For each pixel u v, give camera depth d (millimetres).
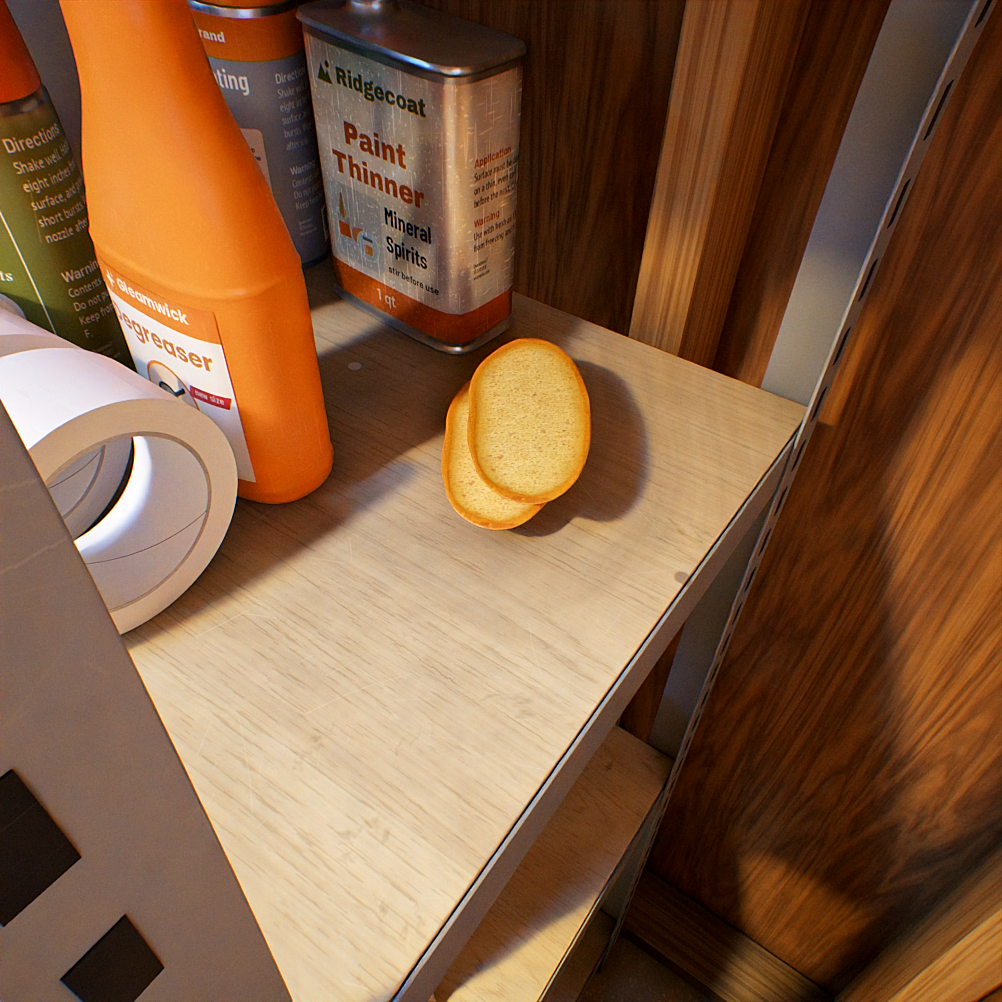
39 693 80
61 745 85
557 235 659
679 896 1180
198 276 320
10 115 363
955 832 796
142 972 118
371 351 507
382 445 445
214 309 327
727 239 533
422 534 400
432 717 329
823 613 729
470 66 398
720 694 878
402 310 511
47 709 81
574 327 538
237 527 397
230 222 313
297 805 302
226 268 319
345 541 394
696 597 421
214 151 305
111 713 89
